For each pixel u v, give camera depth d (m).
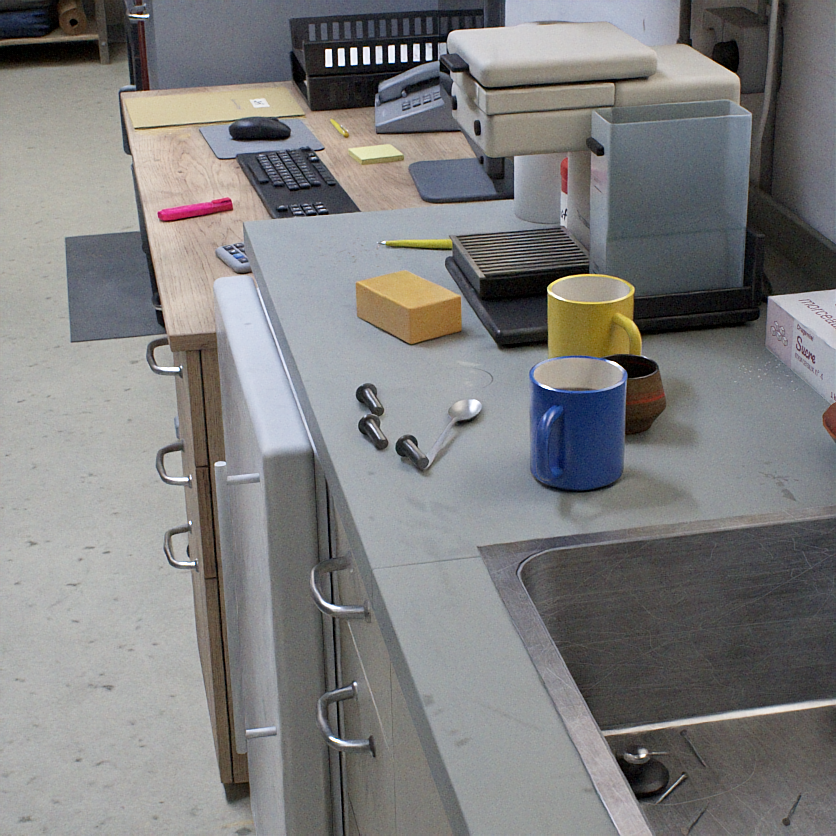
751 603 1.437
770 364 1.730
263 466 1.730
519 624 1.281
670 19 2.423
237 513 2.158
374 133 3.209
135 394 4.030
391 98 3.309
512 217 2.189
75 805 2.601
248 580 2.084
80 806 2.599
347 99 3.415
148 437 3.809
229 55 3.617
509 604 1.307
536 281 1.854
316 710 1.671
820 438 1.569
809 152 2.005
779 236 2.033
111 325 4.433
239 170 3.003
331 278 1.994
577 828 1.063
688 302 1.796
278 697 1.835
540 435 1.429
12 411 3.956
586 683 1.432
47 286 4.728
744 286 1.805
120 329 4.405
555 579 1.393
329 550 1.797
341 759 1.881
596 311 1.635
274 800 2.024
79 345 4.322
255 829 2.448
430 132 3.206
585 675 1.429
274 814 2.047
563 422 1.454
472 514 1.448
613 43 1.805
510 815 1.076
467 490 1.489
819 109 1.966
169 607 3.132
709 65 1.838
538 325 1.781
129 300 4.600
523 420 1.620
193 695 2.867
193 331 2.302
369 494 1.487
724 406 1.639
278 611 1.789
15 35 7.147
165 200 2.850
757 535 1.417
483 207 2.230
